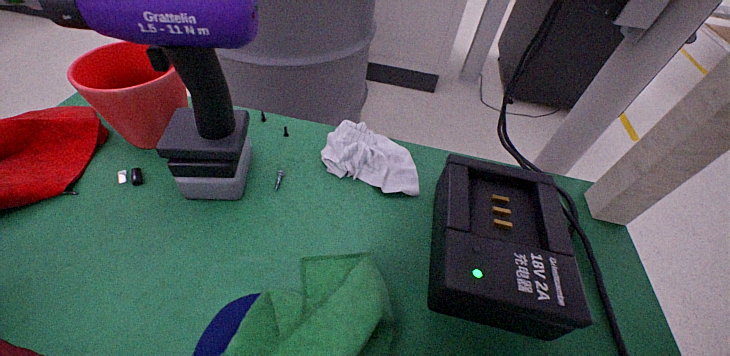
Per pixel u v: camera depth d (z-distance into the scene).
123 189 0.346
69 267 0.285
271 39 0.861
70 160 0.361
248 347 0.244
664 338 0.281
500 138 0.444
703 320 1.060
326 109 1.092
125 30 0.214
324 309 0.266
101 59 0.360
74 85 0.310
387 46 1.708
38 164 0.347
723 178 1.543
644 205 0.331
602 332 0.280
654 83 2.133
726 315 1.077
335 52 0.946
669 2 0.312
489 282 0.241
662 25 0.322
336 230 0.331
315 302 0.273
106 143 0.390
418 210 0.356
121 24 0.211
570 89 1.650
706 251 1.248
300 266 0.300
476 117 1.724
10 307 0.260
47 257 0.290
